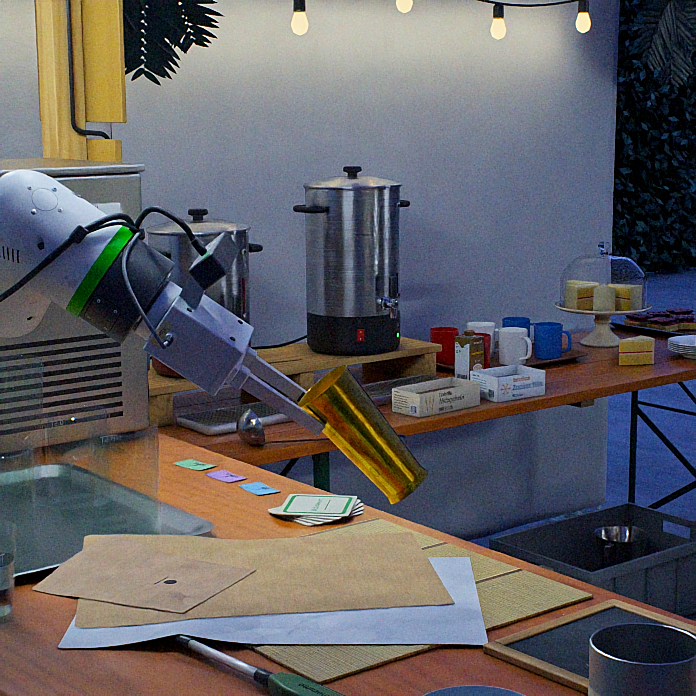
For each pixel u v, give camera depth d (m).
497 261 4.448
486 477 4.544
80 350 2.220
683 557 4.098
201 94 3.720
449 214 4.303
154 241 3.233
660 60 4.591
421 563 1.680
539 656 1.402
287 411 1.459
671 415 6.690
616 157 11.215
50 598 1.592
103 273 1.417
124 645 1.455
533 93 4.448
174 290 1.459
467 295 4.389
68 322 2.203
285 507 1.898
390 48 4.079
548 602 1.556
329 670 1.379
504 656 1.405
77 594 1.593
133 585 1.612
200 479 2.076
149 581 1.623
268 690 1.333
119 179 2.224
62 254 1.412
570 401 3.515
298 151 3.931
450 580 1.625
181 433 3.126
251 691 1.341
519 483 4.648
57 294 1.433
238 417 3.186
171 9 3.455
